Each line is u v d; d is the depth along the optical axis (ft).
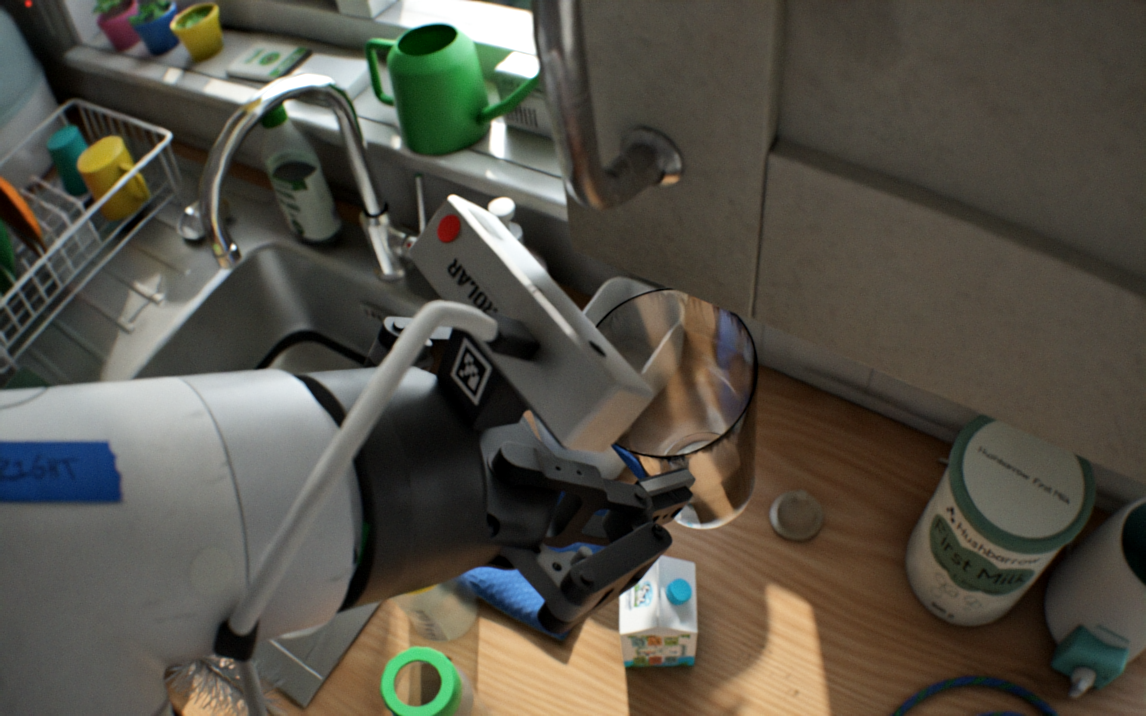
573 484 1.005
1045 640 2.233
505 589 2.452
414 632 2.446
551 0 0.550
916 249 0.727
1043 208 0.644
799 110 0.720
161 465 0.617
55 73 4.413
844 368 2.710
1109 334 0.660
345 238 3.470
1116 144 0.560
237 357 3.641
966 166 0.662
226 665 1.496
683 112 0.760
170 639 0.621
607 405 0.778
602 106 0.808
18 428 0.551
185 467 0.632
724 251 0.868
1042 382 0.748
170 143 4.104
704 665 2.323
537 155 2.870
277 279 3.629
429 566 0.847
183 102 3.777
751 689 2.266
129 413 0.631
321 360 3.801
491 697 2.311
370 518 0.773
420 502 0.809
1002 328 0.732
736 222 0.829
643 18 0.702
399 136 3.011
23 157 3.884
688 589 2.136
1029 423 0.795
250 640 0.657
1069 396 0.738
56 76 4.436
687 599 2.118
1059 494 1.945
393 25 3.195
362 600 0.809
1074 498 1.932
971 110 0.621
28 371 3.050
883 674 2.247
